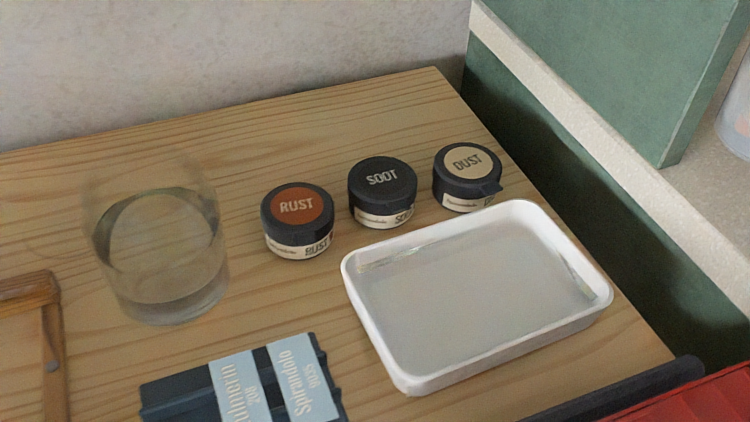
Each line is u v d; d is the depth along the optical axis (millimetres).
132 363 357
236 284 398
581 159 462
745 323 358
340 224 436
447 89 552
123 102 508
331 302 390
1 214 433
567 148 475
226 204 447
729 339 372
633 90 395
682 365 321
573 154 470
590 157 452
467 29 588
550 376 359
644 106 389
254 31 509
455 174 432
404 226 437
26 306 371
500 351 337
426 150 494
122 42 474
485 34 539
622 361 368
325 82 569
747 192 383
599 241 466
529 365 364
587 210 471
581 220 481
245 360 341
